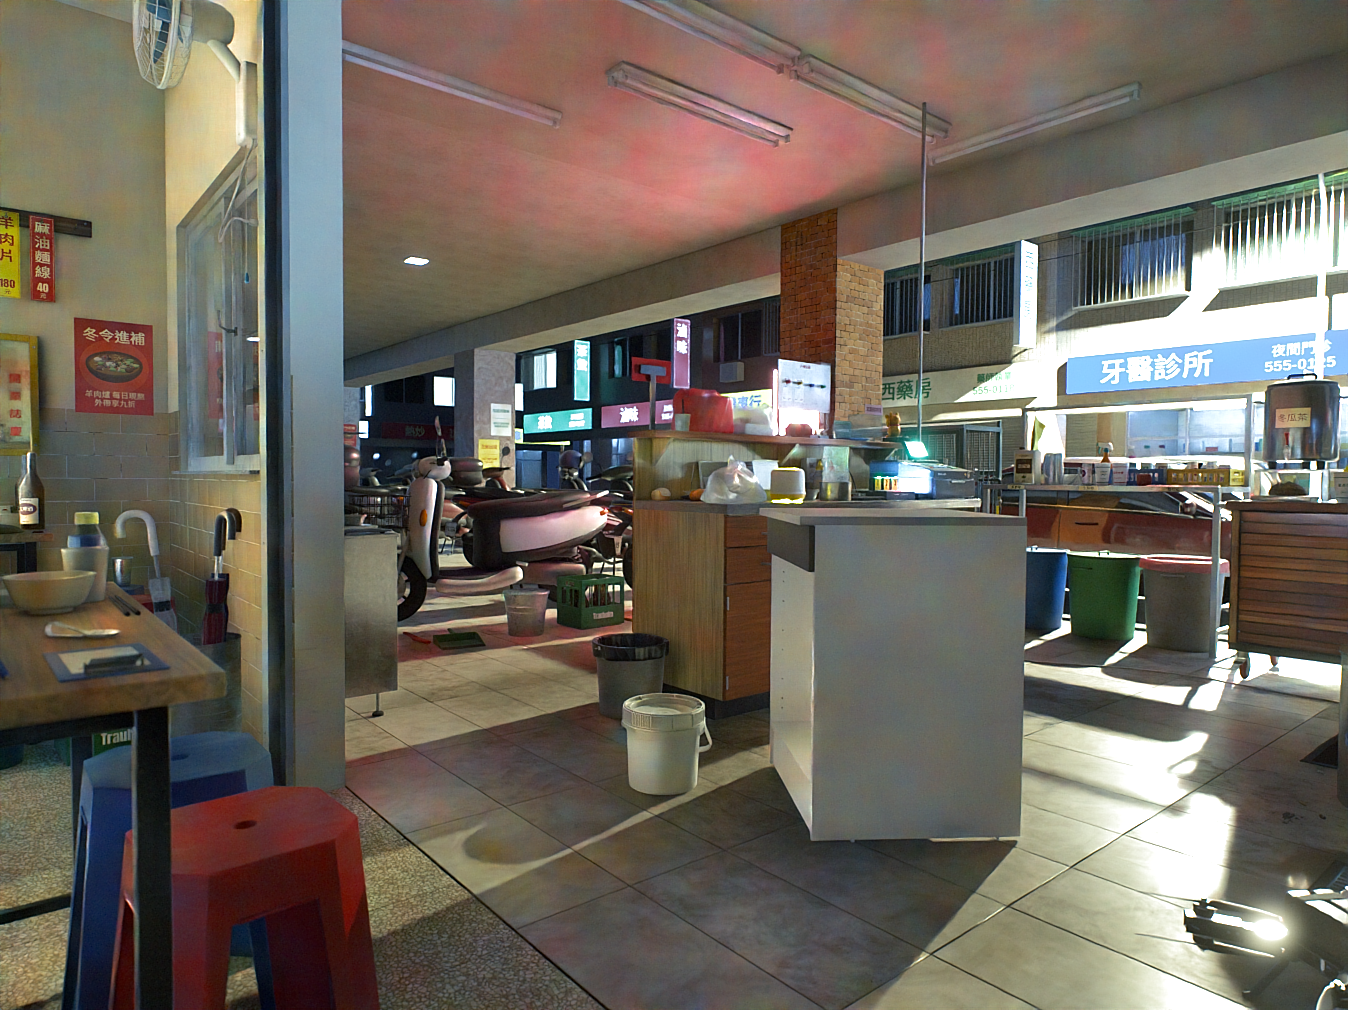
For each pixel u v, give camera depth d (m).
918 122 4.658
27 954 1.650
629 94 4.493
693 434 3.639
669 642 3.470
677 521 3.419
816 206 6.316
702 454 3.876
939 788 2.191
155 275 3.907
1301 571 3.781
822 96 4.500
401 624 5.352
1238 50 3.989
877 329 6.686
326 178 2.463
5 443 3.567
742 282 7.155
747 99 4.542
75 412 3.728
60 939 1.704
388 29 3.856
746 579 3.271
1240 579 3.964
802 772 2.287
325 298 2.471
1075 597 5.115
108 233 3.786
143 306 3.880
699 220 6.679
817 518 2.148
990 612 2.184
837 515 2.208
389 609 3.284
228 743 1.519
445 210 6.474
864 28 3.818
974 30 3.829
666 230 6.956
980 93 4.452
